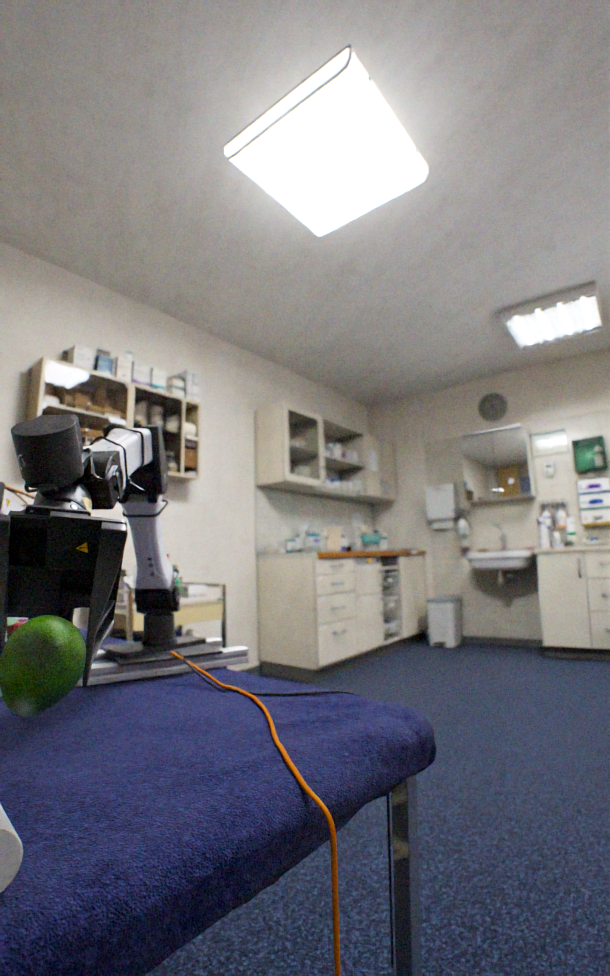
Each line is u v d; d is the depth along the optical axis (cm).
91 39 125.3
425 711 230.5
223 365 336.5
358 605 339.3
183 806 35.3
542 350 364.9
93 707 61.6
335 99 142.7
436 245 235.3
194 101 149.7
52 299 234.8
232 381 342.3
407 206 206.5
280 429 337.3
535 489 385.9
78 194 189.0
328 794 40.7
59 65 132.2
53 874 26.6
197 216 209.1
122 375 248.9
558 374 382.9
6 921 22.5
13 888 25.0
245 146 161.0
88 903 24.8
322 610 302.9
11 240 213.8
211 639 100.3
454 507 424.3
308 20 124.1
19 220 200.8
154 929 26.2
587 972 73.5
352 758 46.3
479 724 206.9
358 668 331.4
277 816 36.3
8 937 21.7
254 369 364.2
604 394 357.7
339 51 134.0
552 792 140.1
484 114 156.7
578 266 250.4
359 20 124.3
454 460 436.8
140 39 126.8
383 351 367.0
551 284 269.8
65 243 220.4
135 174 181.0
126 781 39.9
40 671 26.3
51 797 36.0
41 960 21.6
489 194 197.7
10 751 45.3
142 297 275.9
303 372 406.2
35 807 34.5
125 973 24.0
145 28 123.7
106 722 55.6
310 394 423.3
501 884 99.8
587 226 216.4
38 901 24.1
